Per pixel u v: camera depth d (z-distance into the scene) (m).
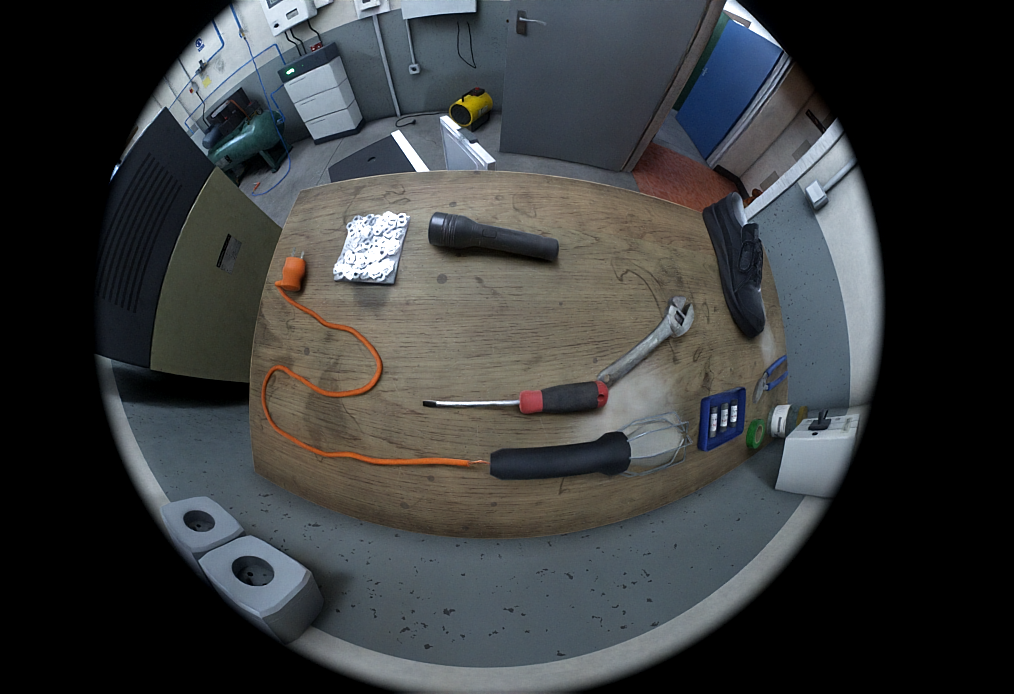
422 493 0.232
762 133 0.904
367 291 0.301
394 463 0.231
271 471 0.216
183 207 0.221
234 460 0.204
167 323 0.211
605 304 0.304
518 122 1.277
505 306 0.300
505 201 0.345
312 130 1.487
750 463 0.201
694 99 1.561
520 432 0.258
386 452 0.246
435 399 0.267
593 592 0.096
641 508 0.220
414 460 0.233
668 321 0.286
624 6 0.354
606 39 0.591
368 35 0.858
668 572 0.084
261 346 0.273
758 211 0.456
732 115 1.088
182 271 0.259
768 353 0.282
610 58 0.700
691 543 0.110
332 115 1.399
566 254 0.322
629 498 0.227
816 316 0.234
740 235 0.271
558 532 0.216
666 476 0.232
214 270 0.380
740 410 0.243
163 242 0.178
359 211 0.339
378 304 0.296
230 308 0.455
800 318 0.307
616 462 0.195
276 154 1.689
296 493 0.212
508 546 0.197
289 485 0.214
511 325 0.294
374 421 0.256
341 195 0.350
